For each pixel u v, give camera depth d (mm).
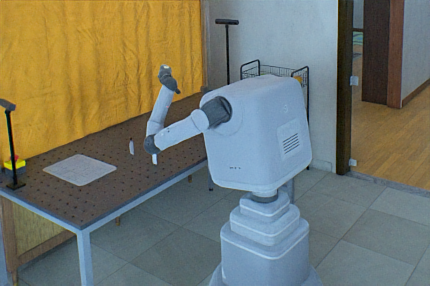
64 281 2766
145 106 3163
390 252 2941
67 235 2892
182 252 2998
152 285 2713
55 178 2292
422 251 2942
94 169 2369
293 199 3315
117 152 2563
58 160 2486
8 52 2393
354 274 2755
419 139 4579
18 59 2442
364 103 5633
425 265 2814
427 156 4217
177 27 3338
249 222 2324
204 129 2151
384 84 5525
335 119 3884
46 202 2077
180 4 3347
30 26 2470
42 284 2747
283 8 4004
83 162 2449
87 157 2507
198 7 3491
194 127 2152
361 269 2795
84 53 2755
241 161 2183
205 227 3255
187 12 3410
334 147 3929
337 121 3860
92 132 2849
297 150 2295
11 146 2182
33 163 2460
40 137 2569
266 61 4187
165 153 2533
